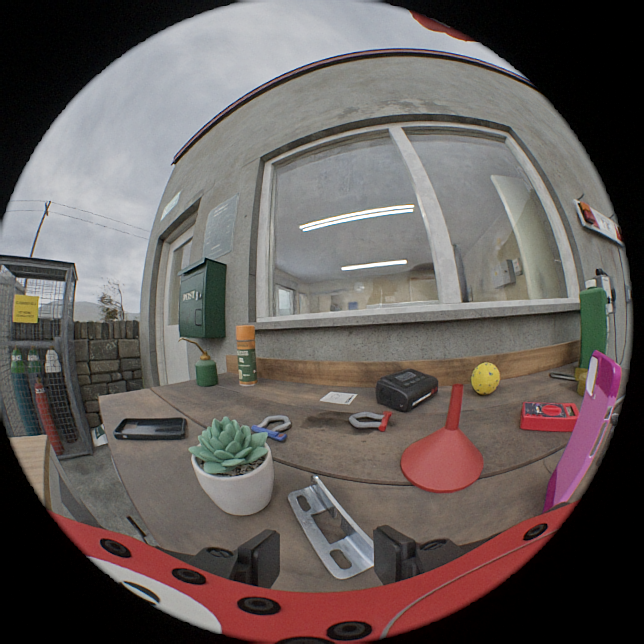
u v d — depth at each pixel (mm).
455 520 63
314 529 95
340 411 384
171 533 55
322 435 284
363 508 119
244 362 586
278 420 339
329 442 261
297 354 681
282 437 265
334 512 109
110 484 376
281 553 68
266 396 491
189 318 805
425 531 67
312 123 685
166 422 267
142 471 121
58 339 465
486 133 311
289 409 403
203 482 103
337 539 83
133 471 112
